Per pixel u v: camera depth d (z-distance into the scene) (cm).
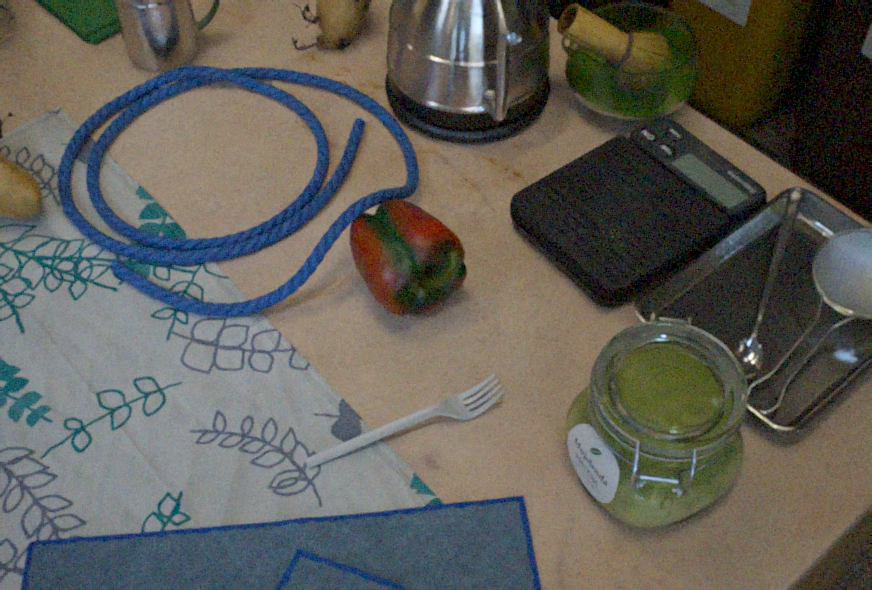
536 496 70.1
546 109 94.4
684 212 82.4
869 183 214.5
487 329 78.8
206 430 73.2
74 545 67.6
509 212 86.4
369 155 90.7
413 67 87.5
